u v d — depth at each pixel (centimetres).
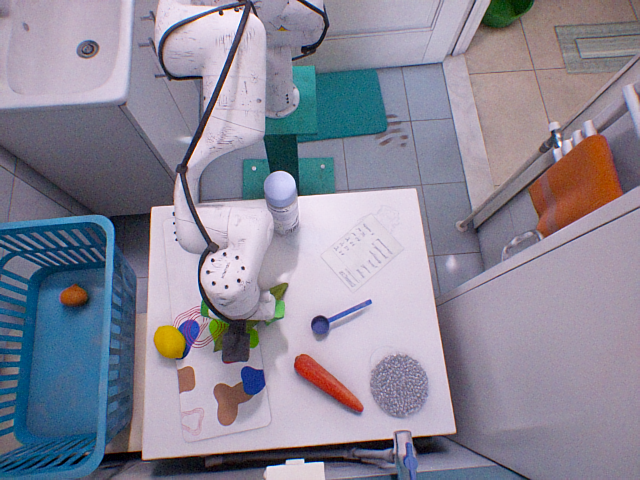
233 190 185.0
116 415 89.4
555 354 52.8
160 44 51.7
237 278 55.8
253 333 83.8
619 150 97.3
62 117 106.3
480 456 78.7
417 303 85.8
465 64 204.2
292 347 83.2
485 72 203.4
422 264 88.2
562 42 208.2
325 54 190.1
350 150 190.9
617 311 41.8
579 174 97.3
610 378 43.4
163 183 146.3
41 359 105.7
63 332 107.7
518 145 191.6
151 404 80.1
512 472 66.5
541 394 56.7
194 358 82.3
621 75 94.3
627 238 39.8
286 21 76.3
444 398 80.4
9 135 111.9
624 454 42.3
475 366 78.5
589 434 47.4
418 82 201.7
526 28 211.3
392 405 79.3
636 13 214.1
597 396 45.6
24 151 119.9
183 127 157.0
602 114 91.7
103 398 80.0
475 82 201.7
